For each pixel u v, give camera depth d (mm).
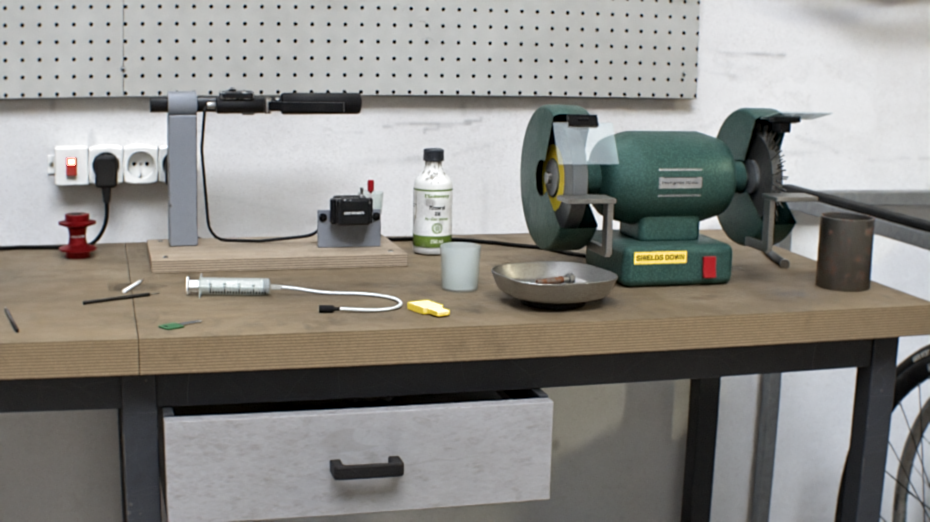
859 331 1612
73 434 2004
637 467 2266
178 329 1429
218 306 1547
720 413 2290
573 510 2250
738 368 1627
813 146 2242
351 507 1480
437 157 1893
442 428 1491
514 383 1552
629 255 1693
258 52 1948
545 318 1522
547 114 1691
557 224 1667
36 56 1865
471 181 2095
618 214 1724
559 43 2065
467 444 1502
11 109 1892
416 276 1753
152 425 1445
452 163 2081
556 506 2240
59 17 1863
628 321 1526
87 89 1893
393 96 2038
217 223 2003
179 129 1806
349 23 1975
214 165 1986
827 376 2334
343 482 1472
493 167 2100
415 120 2053
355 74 1992
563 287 1528
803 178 2248
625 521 2280
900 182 2302
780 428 2328
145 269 1762
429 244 1901
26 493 2001
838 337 1605
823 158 2251
